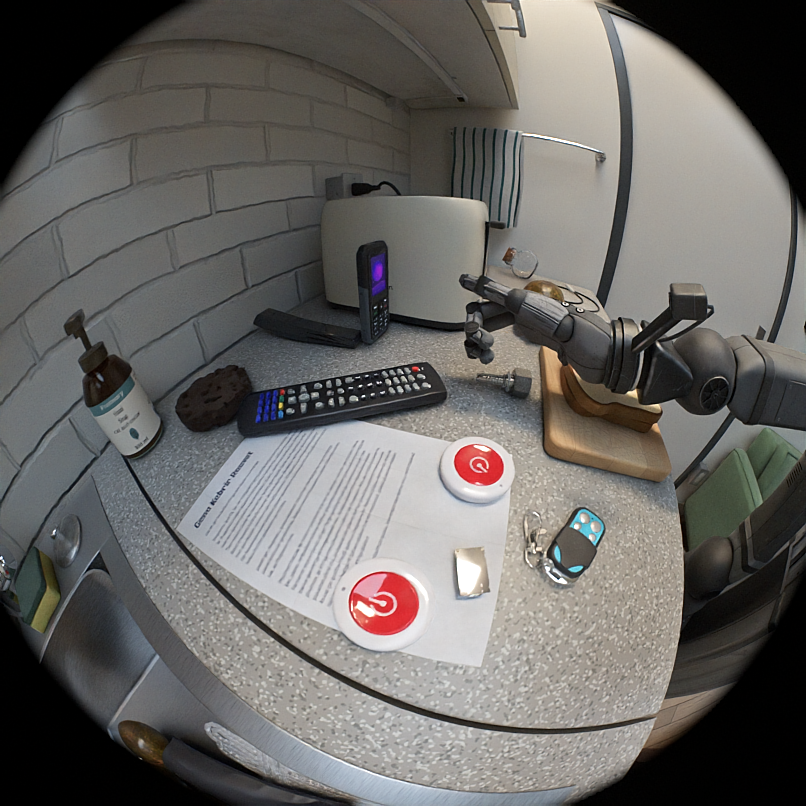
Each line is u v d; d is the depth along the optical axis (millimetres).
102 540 121
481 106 438
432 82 329
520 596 129
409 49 195
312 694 82
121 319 206
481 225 310
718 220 267
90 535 118
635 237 498
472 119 499
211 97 149
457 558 147
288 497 189
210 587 126
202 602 115
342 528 172
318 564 150
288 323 363
